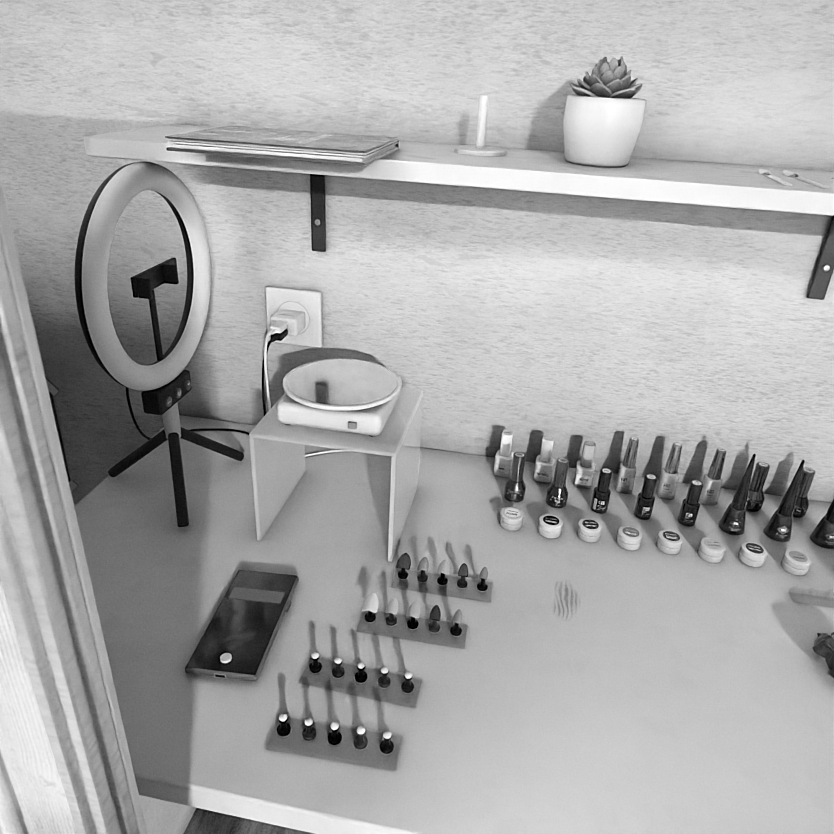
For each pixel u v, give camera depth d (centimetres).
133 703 62.4
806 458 96.3
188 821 129.0
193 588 76.2
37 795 37.4
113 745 33.2
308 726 58.8
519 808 55.4
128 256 101.5
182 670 66.0
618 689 66.6
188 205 83.6
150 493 92.0
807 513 95.5
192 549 82.1
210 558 80.8
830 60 75.3
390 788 56.4
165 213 97.4
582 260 89.8
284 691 64.4
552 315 93.8
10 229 22.6
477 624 73.4
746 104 78.6
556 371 97.3
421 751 59.5
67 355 111.5
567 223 88.0
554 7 77.7
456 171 68.6
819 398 92.2
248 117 89.4
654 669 69.0
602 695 65.8
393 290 96.3
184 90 89.3
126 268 102.4
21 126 95.5
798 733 63.1
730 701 65.9
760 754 60.9
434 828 53.6
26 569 26.3
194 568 79.1
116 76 90.1
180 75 88.5
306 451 103.8
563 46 79.3
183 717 61.4
